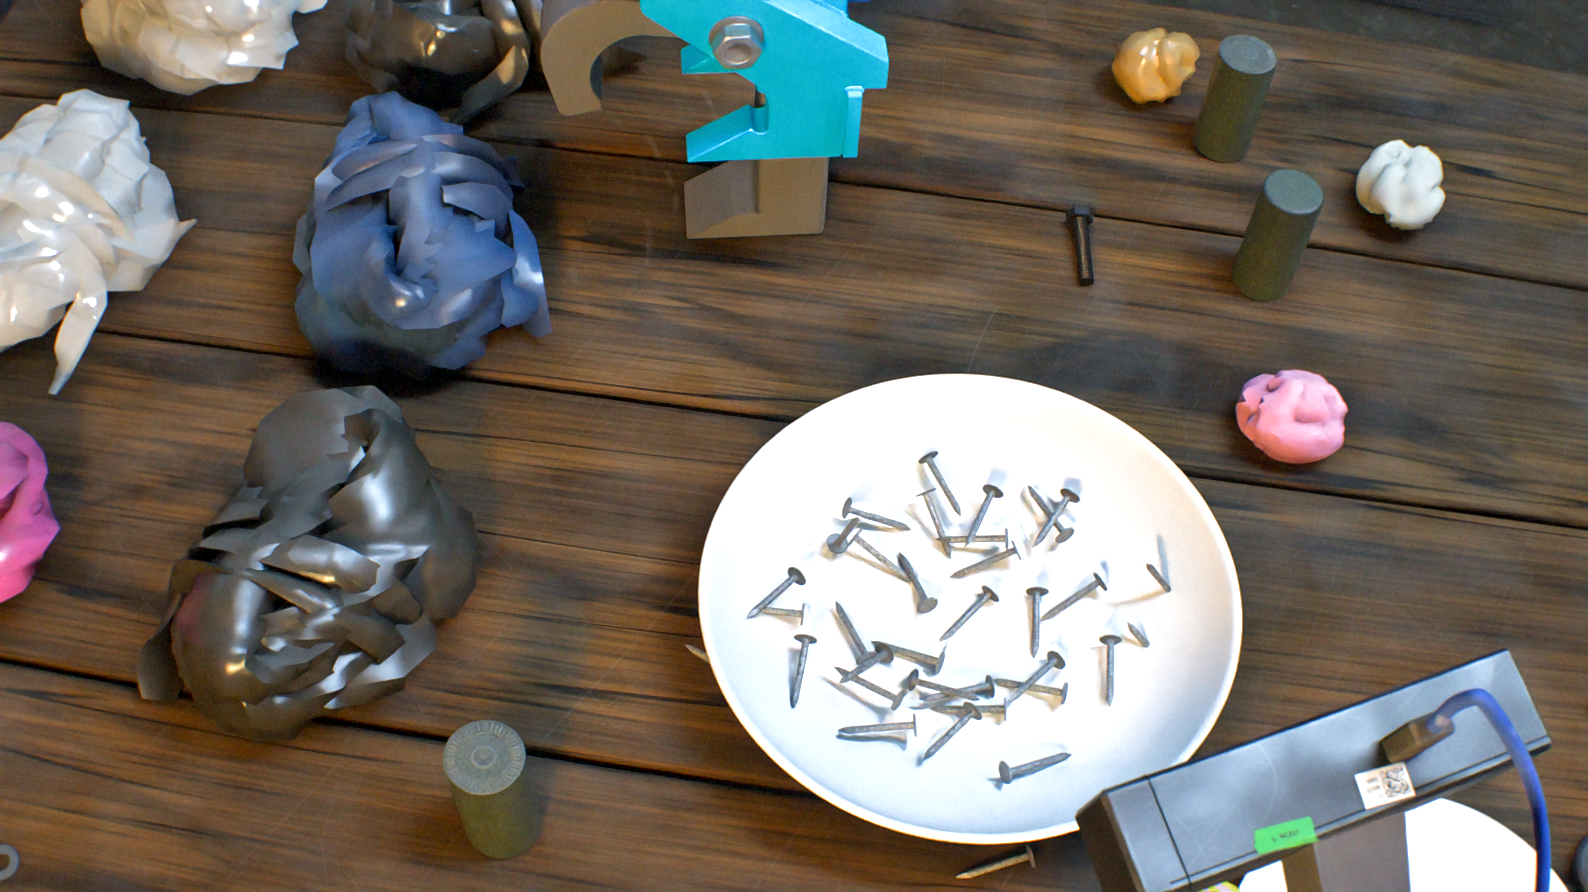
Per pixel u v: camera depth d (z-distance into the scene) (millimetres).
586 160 916
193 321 844
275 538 686
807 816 703
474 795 630
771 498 758
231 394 818
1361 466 816
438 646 743
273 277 862
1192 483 807
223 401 815
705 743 721
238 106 935
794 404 826
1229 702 739
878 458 784
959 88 958
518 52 904
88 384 818
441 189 810
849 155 805
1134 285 878
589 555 773
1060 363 846
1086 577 763
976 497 785
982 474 788
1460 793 715
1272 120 955
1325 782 406
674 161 923
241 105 935
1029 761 709
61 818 686
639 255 878
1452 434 830
